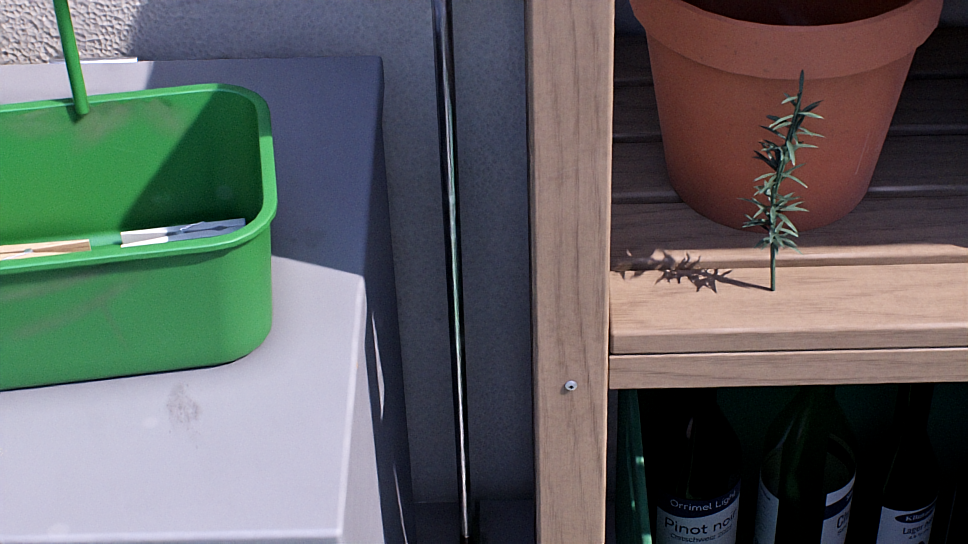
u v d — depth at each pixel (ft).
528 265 4.599
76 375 3.083
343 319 3.217
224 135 3.304
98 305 2.973
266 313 3.119
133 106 3.249
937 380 3.347
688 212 3.541
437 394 4.896
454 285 4.227
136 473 2.933
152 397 3.073
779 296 3.335
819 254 3.429
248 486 2.903
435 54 3.924
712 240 3.470
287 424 3.012
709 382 3.350
